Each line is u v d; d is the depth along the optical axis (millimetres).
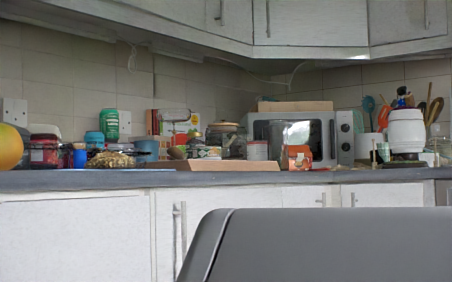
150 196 1497
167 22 2030
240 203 1803
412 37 2419
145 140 2067
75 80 2113
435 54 2567
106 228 1374
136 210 1454
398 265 515
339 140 2622
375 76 2841
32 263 1212
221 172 1707
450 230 521
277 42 2456
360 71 2883
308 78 3037
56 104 2041
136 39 2281
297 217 593
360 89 2880
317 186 2199
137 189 1489
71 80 2098
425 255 513
